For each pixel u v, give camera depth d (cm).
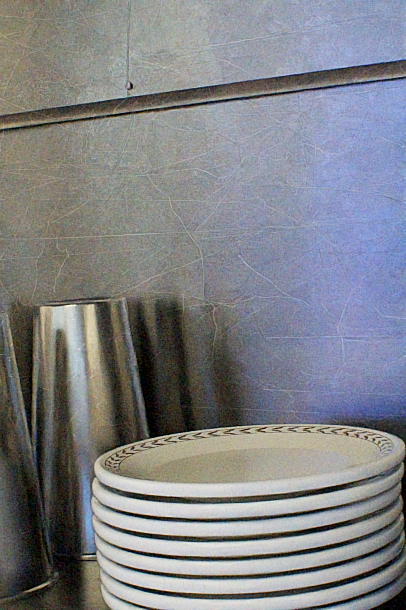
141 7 88.4
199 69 86.4
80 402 83.9
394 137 79.6
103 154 91.7
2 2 95.1
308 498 62.3
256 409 87.0
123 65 89.7
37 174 95.2
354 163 81.3
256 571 62.3
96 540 69.2
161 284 90.1
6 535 75.3
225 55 85.2
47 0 92.8
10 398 76.7
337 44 80.7
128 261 91.5
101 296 93.1
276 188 84.5
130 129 90.2
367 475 64.2
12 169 96.5
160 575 64.8
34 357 86.2
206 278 88.1
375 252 81.2
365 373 82.4
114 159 91.2
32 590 76.0
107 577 68.4
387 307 81.1
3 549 75.1
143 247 90.6
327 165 82.3
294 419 85.5
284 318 85.2
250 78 84.4
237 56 84.7
